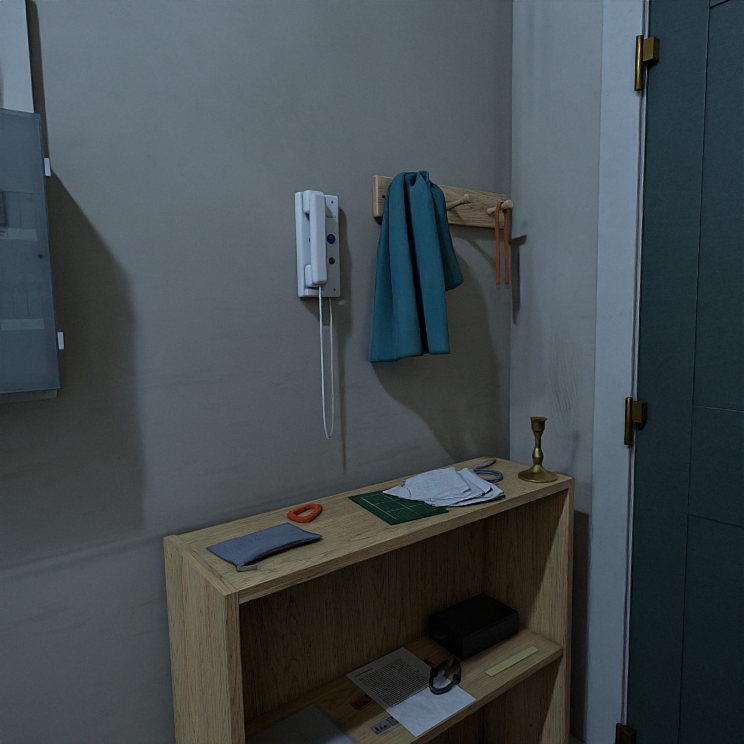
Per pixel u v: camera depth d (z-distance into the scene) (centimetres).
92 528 97.9
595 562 143.8
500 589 152.4
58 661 96.2
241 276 110.9
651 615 134.9
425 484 125.3
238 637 84.1
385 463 136.5
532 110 149.2
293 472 121.2
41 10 87.9
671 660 132.0
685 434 125.4
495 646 138.7
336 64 120.2
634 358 132.9
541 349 153.0
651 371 130.2
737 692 121.7
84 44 91.7
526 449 159.6
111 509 99.5
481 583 156.3
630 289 130.9
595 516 142.7
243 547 97.2
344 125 122.5
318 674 125.2
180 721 104.2
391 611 136.9
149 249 100.1
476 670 129.8
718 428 120.0
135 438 101.1
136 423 101.0
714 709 125.7
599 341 138.0
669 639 132.0
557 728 141.3
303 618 121.7
